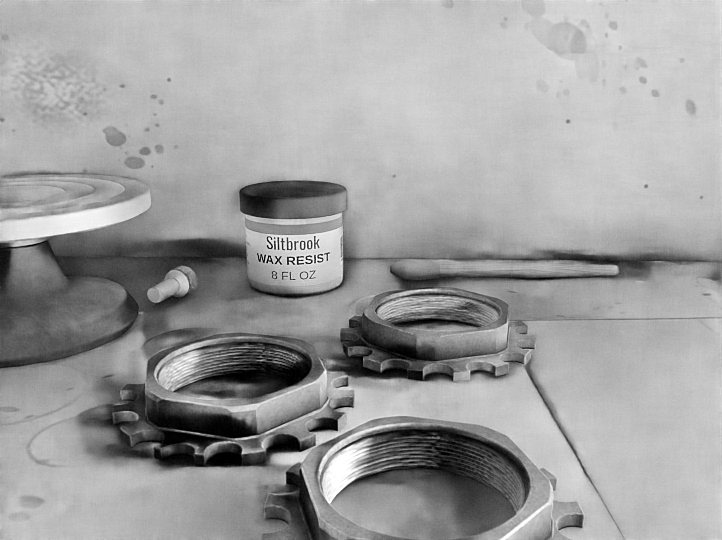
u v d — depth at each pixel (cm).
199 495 31.2
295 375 41.8
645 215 68.4
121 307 50.3
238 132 67.2
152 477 32.5
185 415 34.9
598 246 69.3
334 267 58.6
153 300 54.4
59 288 49.6
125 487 31.8
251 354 43.1
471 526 29.1
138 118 67.1
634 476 32.5
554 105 65.8
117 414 37.2
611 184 67.6
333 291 59.1
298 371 41.4
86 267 66.0
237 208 69.2
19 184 52.3
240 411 34.2
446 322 52.1
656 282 61.6
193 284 57.3
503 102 65.9
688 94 65.2
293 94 66.2
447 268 61.6
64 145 68.0
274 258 56.7
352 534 24.9
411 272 61.3
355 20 64.3
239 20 64.5
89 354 46.3
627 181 67.5
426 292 51.9
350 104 66.3
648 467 33.3
